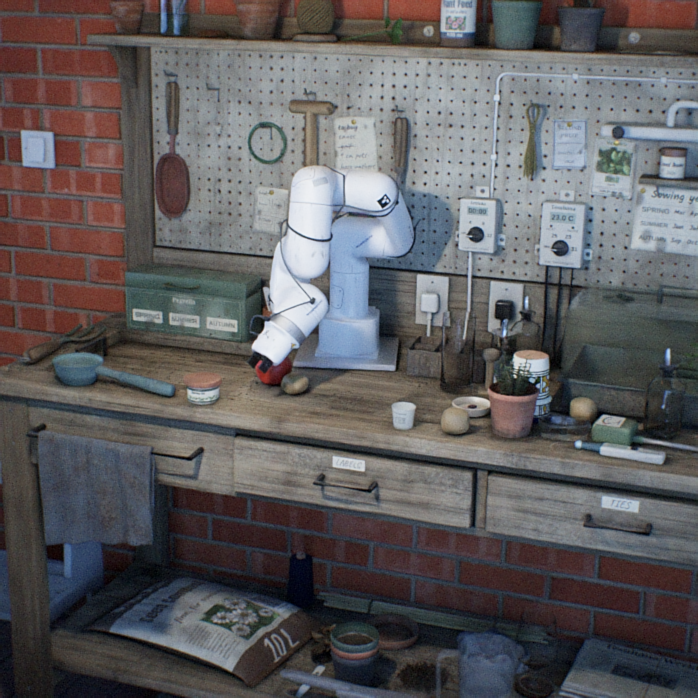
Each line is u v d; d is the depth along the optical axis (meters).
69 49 2.806
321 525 2.918
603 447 2.048
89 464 2.309
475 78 2.484
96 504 2.323
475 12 2.393
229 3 2.650
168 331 2.704
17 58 2.855
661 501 2.008
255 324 2.689
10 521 2.480
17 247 2.996
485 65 2.467
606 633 2.749
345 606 2.832
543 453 2.056
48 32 2.811
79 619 2.767
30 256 2.987
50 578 2.921
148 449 2.265
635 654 2.620
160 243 2.816
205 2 2.667
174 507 3.042
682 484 1.976
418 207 2.591
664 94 2.369
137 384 2.303
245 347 2.649
